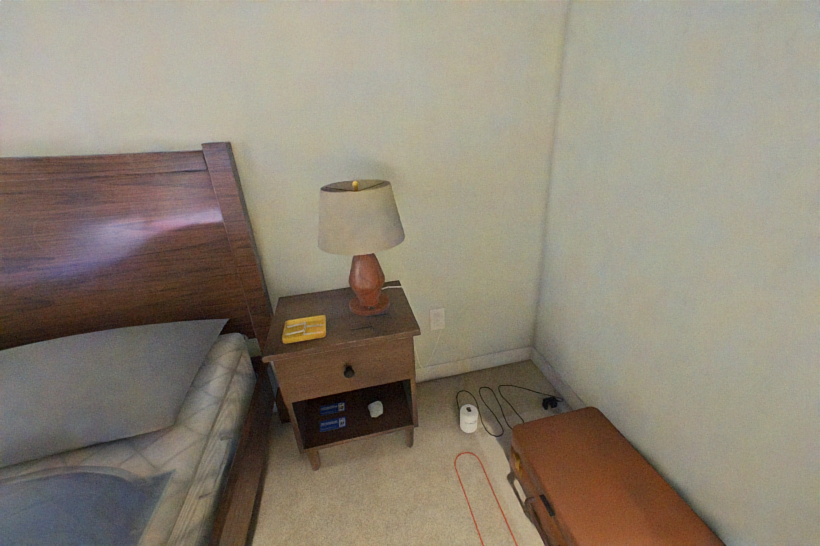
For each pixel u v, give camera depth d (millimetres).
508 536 1078
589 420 1246
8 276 1071
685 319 947
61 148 1036
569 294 1445
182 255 1162
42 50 951
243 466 963
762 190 741
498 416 1502
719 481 928
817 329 691
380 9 1089
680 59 869
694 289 911
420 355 1662
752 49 730
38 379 853
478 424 1468
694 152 863
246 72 1068
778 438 783
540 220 1533
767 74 712
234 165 1108
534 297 1694
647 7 938
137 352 947
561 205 1415
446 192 1378
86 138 1040
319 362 1073
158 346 980
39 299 1114
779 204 717
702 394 932
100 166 1000
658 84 932
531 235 1552
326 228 1031
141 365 906
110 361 909
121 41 977
